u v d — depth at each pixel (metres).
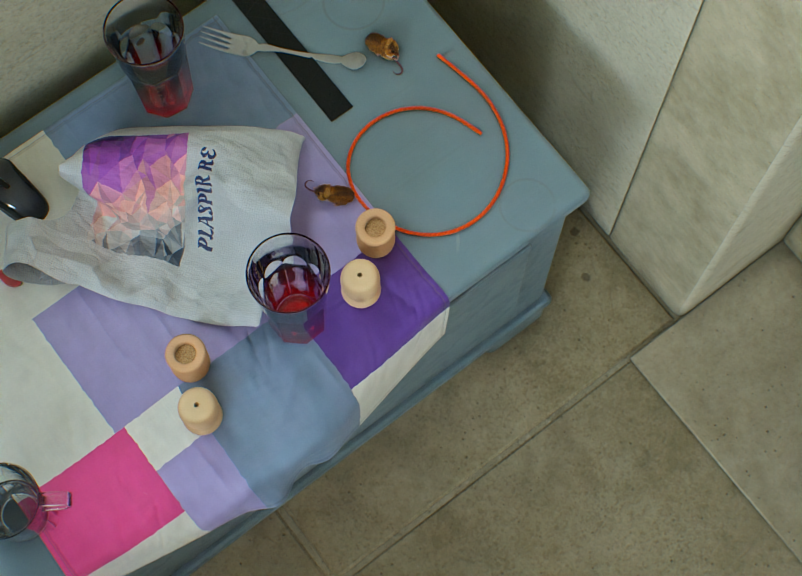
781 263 2.256
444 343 1.941
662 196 1.997
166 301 1.694
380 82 1.784
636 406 2.198
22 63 1.769
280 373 1.677
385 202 1.738
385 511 2.152
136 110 1.773
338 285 1.707
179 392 1.670
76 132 1.765
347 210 1.734
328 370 1.677
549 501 2.157
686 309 2.214
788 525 2.138
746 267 2.265
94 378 1.675
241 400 1.668
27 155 1.756
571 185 1.744
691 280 2.099
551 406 2.198
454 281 1.709
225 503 1.650
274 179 1.688
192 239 1.713
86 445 1.653
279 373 1.677
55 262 1.671
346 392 1.680
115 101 1.776
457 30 2.279
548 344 2.226
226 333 1.691
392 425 2.190
